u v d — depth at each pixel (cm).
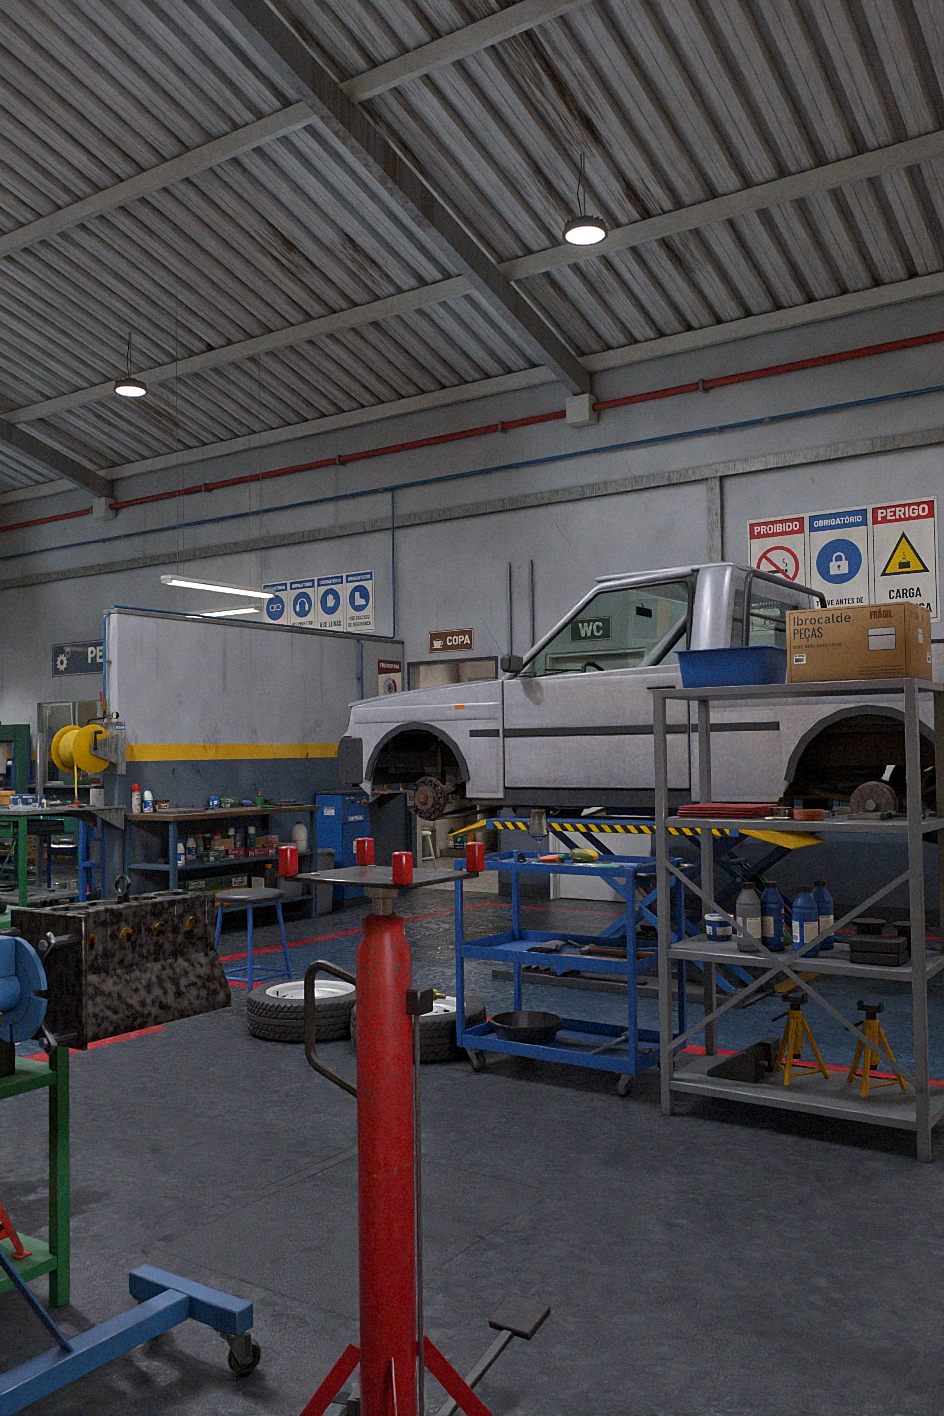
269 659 934.2
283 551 1173.5
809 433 865.3
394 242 866.3
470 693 675.0
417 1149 180.0
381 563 1099.6
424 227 793.1
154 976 231.8
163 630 844.5
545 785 644.4
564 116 724.5
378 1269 176.6
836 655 378.9
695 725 592.9
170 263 933.5
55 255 947.1
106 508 1315.3
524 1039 458.1
